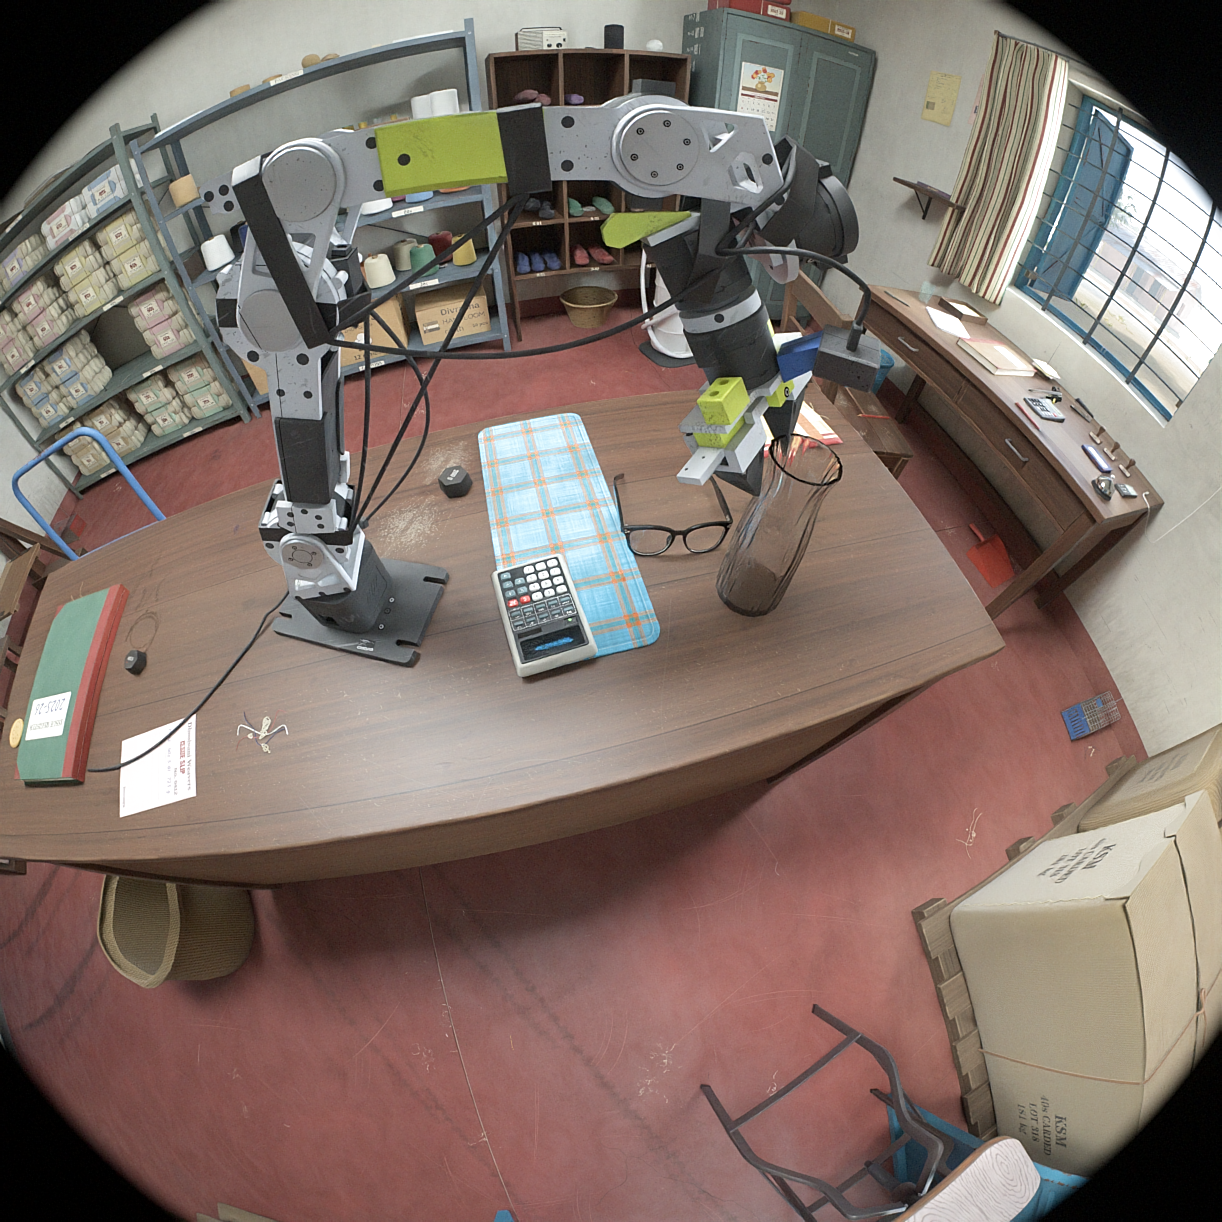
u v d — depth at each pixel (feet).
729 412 0.923
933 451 6.852
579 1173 2.374
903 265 5.879
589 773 1.423
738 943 3.485
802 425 2.294
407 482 2.062
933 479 6.472
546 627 1.564
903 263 5.858
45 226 2.281
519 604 1.615
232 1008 2.857
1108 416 3.571
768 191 0.616
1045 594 5.075
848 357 0.824
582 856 3.895
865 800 4.093
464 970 3.344
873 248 6.314
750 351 0.920
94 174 2.591
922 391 6.644
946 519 6.026
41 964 2.347
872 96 4.331
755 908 3.638
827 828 3.976
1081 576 4.588
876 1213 0.950
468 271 6.502
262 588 1.765
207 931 2.686
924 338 4.272
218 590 1.762
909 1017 2.977
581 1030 3.111
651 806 3.199
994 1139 0.891
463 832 2.221
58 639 1.522
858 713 2.309
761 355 0.932
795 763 3.563
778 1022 3.093
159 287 4.618
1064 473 3.123
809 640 1.659
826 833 3.953
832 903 3.618
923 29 2.476
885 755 4.315
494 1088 2.799
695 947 3.482
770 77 4.146
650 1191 2.264
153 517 6.108
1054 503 3.373
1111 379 3.341
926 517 6.021
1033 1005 2.007
